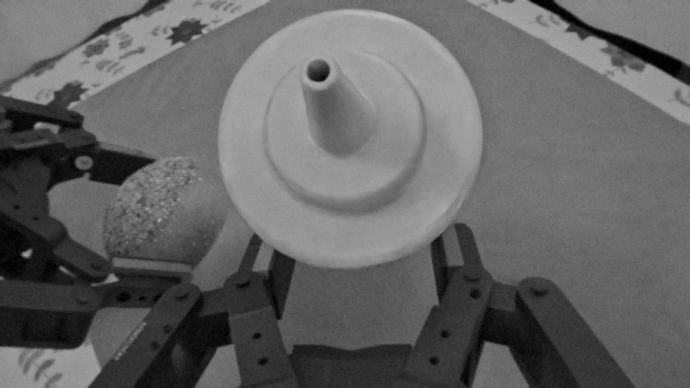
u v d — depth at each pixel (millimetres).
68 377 397
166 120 586
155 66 664
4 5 650
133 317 425
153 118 593
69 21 716
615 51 552
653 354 341
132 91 636
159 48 693
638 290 373
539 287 132
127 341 126
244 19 703
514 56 567
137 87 639
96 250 478
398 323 388
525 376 134
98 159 248
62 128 249
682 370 330
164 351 125
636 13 534
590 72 534
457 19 628
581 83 525
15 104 231
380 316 394
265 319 124
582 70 537
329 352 121
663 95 498
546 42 576
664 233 400
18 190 191
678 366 332
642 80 516
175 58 668
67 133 237
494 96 530
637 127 475
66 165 247
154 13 763
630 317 361
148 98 620
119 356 121
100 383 113
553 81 532
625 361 342
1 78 713
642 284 375
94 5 744
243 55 646
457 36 605
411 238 117
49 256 177
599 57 549
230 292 142
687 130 464
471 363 124
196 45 680
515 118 506
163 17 749
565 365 109
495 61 566
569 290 383
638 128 474
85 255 185
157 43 702
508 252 412
